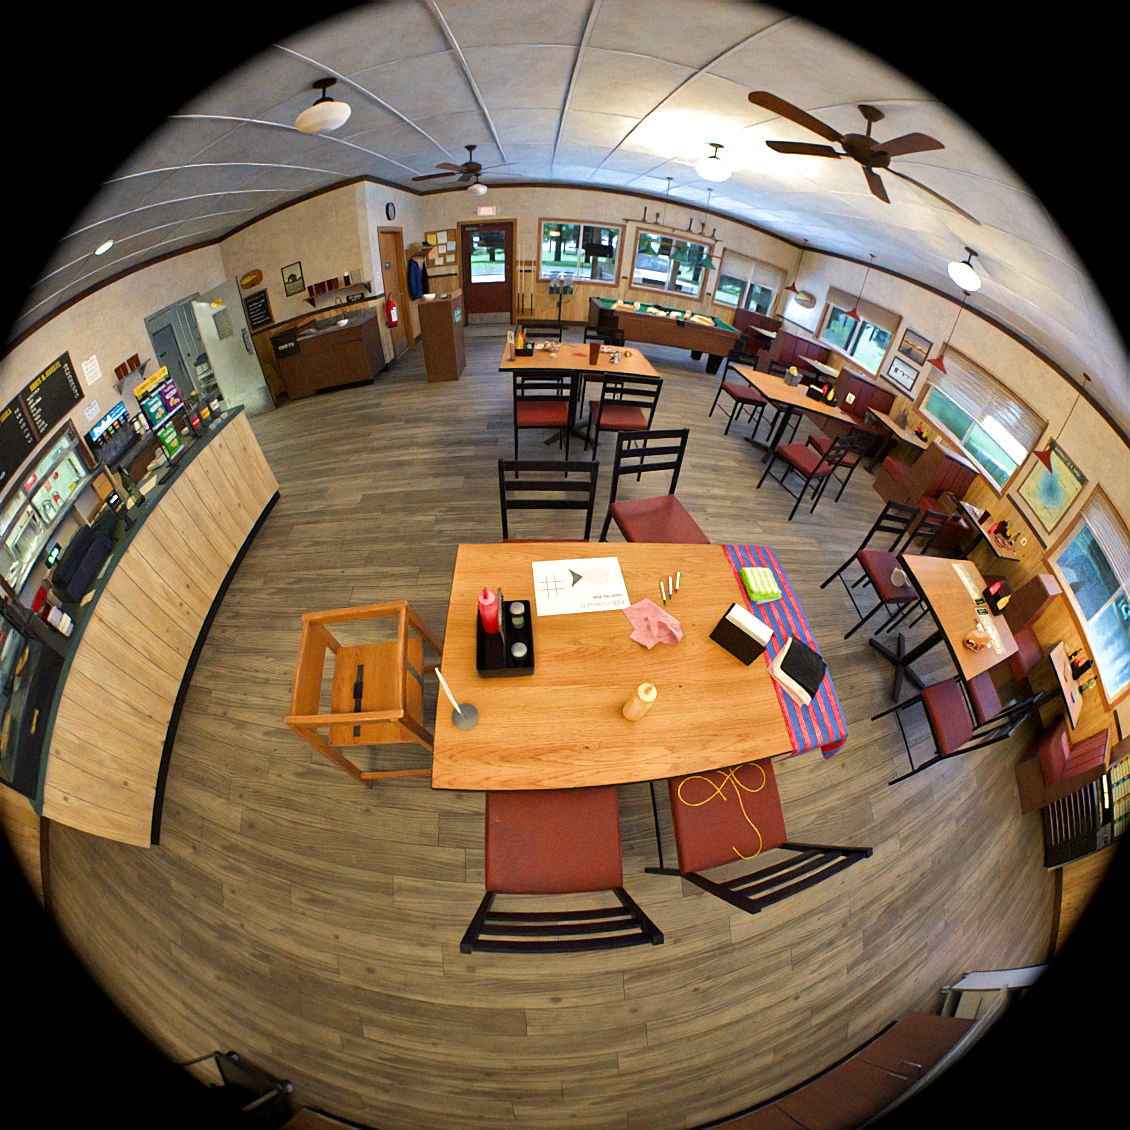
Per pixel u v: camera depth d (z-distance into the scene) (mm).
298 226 2082
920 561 1325
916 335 2498
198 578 1494
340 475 2568
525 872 802
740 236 4128
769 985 744
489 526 2259
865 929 807
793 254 4186
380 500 2378
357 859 1068
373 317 3365
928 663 1777
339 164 1309
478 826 1237
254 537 2095
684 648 960
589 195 3738
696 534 1657
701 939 947
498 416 3203
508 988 808
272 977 566
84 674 558
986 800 1038
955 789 1170
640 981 840
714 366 4501
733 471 2911
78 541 601
